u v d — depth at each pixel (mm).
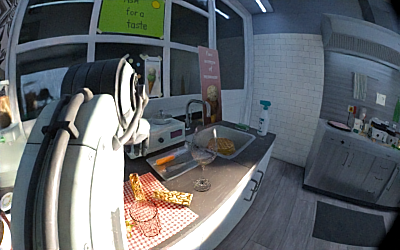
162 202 352
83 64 90
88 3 1319
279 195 1197
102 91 85
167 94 1021
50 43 374
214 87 1114
